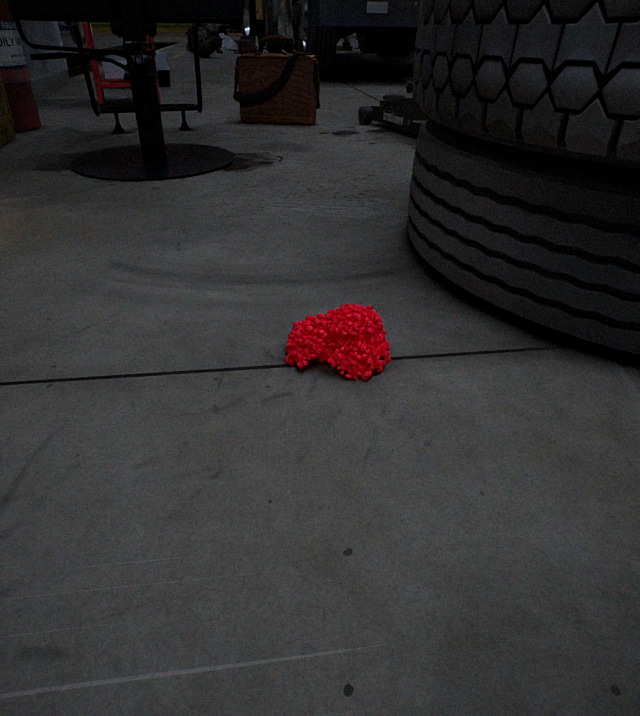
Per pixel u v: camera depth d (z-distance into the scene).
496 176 0.780
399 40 8.078
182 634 0.419
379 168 1.795
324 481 0.563
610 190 0.665
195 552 0.485
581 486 0.558
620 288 0.698
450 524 0.515
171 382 0.716
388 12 3.915
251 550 0.488
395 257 1.106
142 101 1.721
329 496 0.545
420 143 1.015
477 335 0.831
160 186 1.577
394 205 1.426
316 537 0.501
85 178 1.657
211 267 1.053
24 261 1.075
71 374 0.730
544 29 0.614
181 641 0.414
